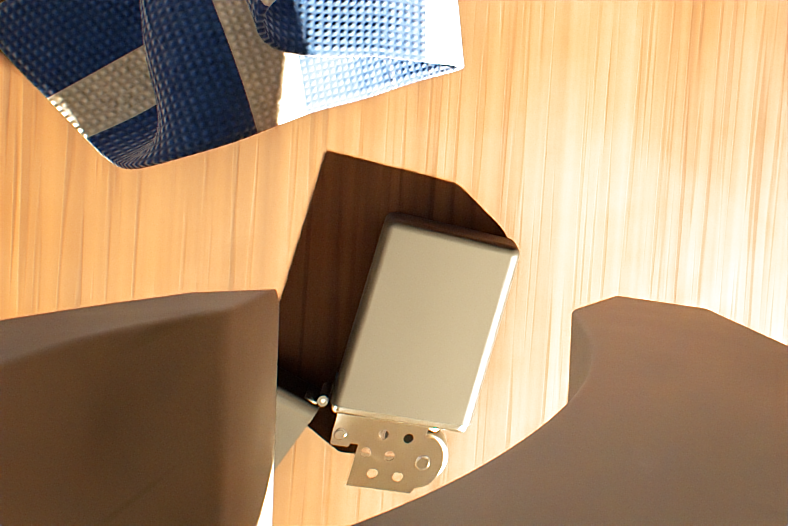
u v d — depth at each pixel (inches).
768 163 6.85
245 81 5.05
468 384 5.87
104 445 2.53
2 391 2.11
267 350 3.88
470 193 6.19
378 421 5.78
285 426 5.56
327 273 5.96
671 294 6.71
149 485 2.75
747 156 6.80
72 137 5.46
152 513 2.77
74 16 5.31
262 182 5.79
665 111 6.57
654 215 6.61
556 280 6.43
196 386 2.95
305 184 5.87
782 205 6.92
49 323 2.70
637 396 1.97
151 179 5.61
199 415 2.98
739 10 6.68
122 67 5.44
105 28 5.39
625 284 6.59
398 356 5.72
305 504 6.05
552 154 6.34
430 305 5.75
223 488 3.18
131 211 5.59
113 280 5.59
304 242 5.90
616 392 1.99
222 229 5.75
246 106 5.06
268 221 5.82
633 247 6.59
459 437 6.32
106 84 5.39
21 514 2.21
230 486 3.27
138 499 2.70
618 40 6.42
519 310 6.37
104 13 5.38
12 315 5.46
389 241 5.64
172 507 2.87
